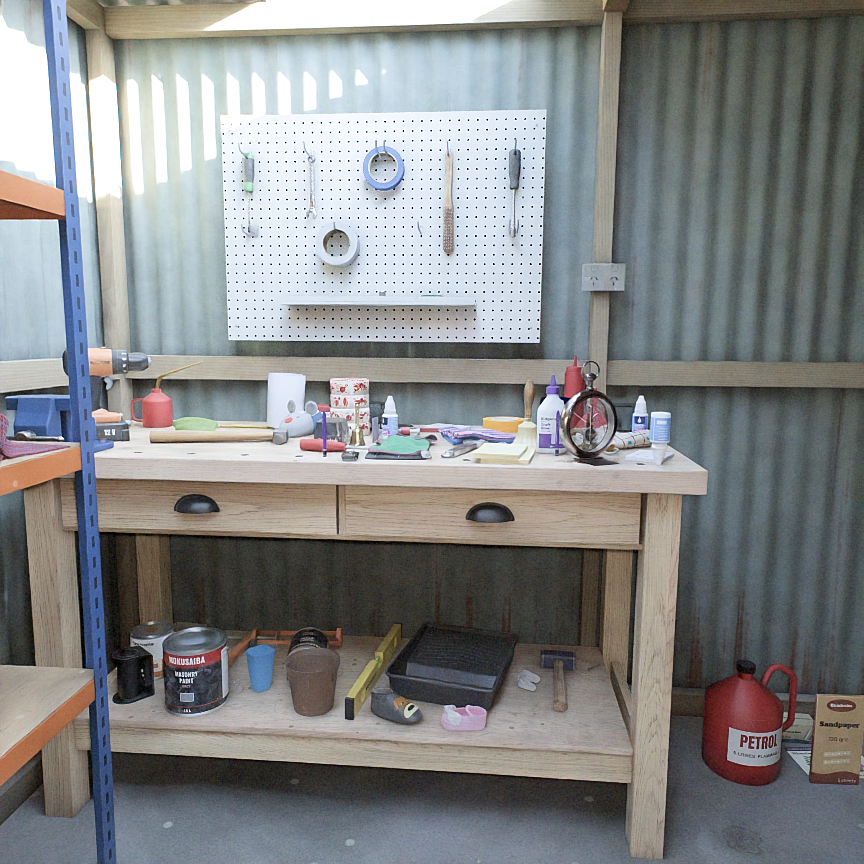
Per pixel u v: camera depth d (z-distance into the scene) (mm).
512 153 1893
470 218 1958
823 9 1855
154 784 1809
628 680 2202
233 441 1721
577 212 2036
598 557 2081
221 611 2293
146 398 1946
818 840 1631
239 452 1565
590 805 1739
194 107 2095
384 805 1732
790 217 1977
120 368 1695
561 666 1875
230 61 2055
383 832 1640
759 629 2143
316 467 1467
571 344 2086
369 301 1917
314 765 1889
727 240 2001
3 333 1700
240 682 1833
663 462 1482
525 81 1997
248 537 2255
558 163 2024
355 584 2246
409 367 2079
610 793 1785
